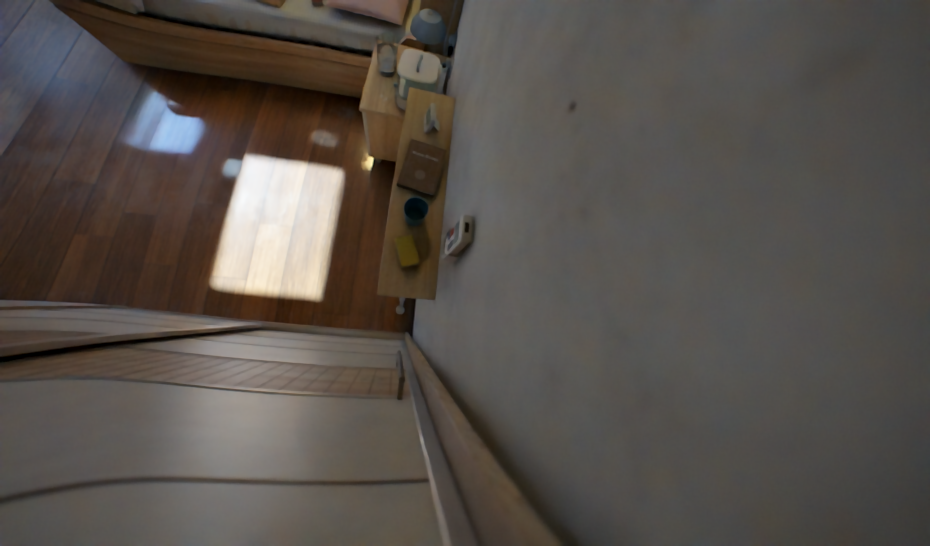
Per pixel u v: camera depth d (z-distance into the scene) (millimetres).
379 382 600
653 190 129
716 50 98
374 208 1762
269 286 1514
